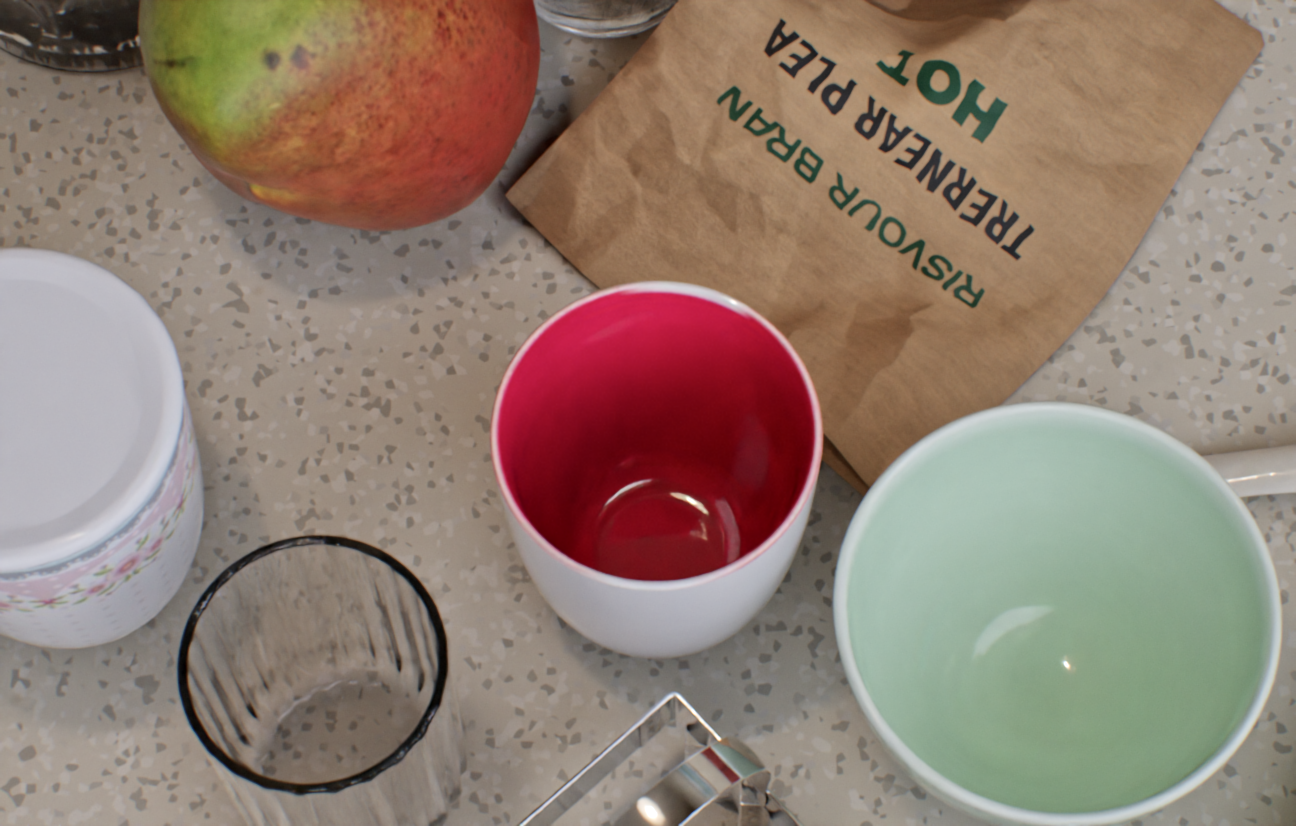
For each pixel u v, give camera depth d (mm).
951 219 903
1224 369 904
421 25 827
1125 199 914
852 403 884
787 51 895
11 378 784
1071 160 911
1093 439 824
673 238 914
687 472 881
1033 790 829
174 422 779
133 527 782
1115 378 903
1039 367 905
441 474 894
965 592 858
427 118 839
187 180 928
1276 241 919
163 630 877
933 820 856
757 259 913
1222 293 913
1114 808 776
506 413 795
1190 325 909
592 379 838
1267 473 878
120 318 789
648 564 875
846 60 894
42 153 931
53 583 785
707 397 851
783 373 803
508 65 860
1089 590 858
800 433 803
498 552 885
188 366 906
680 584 773
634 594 778
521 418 810
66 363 785
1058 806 815
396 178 848
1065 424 820
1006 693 860
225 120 812
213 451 896
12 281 793
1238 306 911
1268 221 921
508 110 869
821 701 868
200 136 819
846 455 880
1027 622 864
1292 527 887
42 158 931
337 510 890
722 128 902
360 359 907
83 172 929
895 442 885
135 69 942
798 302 910
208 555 885
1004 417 815
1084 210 910
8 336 788
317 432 898
